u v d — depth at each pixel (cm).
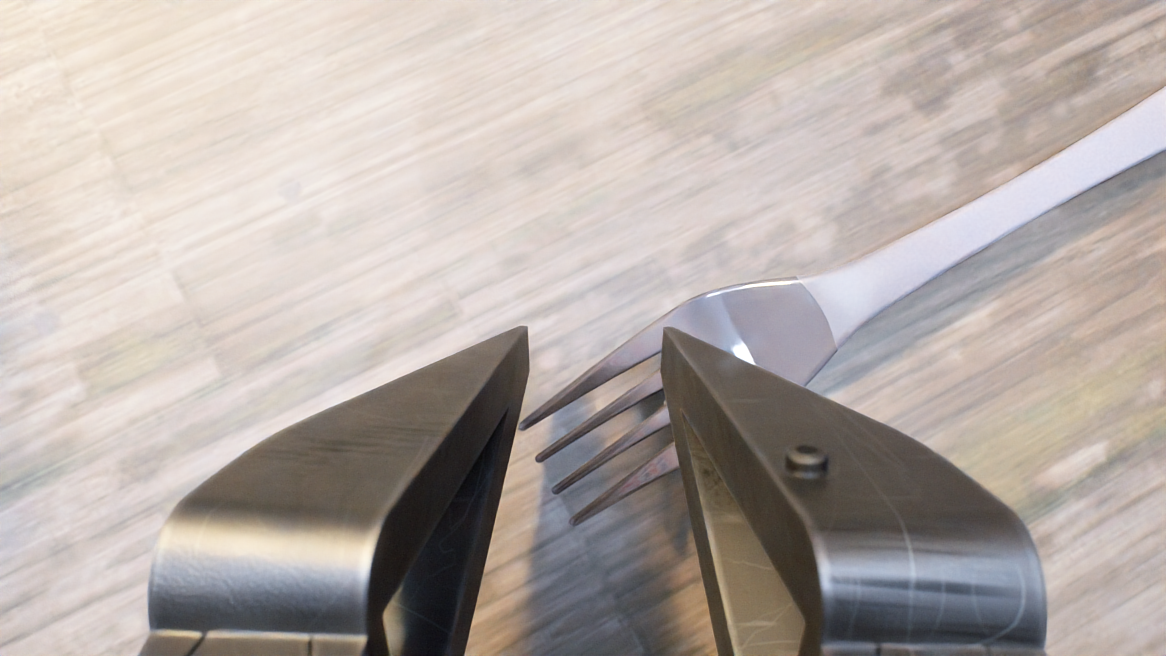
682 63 17.0
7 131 15.6
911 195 17.1
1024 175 16.1
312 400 15.5
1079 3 17.9
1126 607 16.4
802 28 17.3
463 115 16.4
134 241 15.6
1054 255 17.2
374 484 8.0
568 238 16.3
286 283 15.7
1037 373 16.8
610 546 15.7
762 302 15.8
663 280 16.4
